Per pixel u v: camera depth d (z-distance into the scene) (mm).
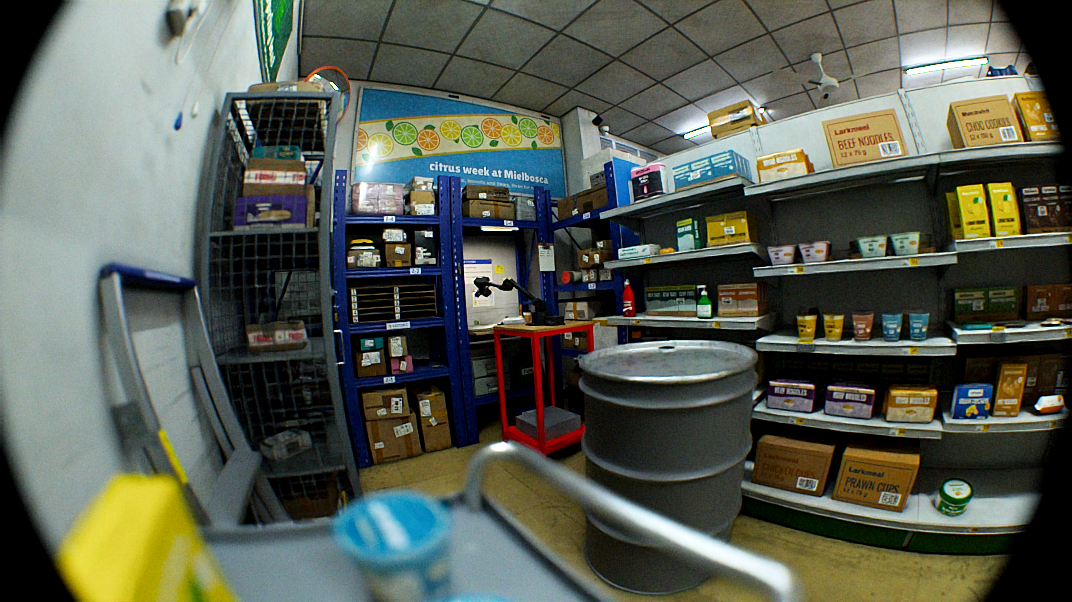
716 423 816
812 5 1245
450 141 2832
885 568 437
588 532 1081
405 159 2609
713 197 1639
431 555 195
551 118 3484
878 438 822
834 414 961
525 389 2633
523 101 3144
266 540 249
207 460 537
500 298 3072
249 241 809
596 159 2767
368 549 181
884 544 535
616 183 2228
